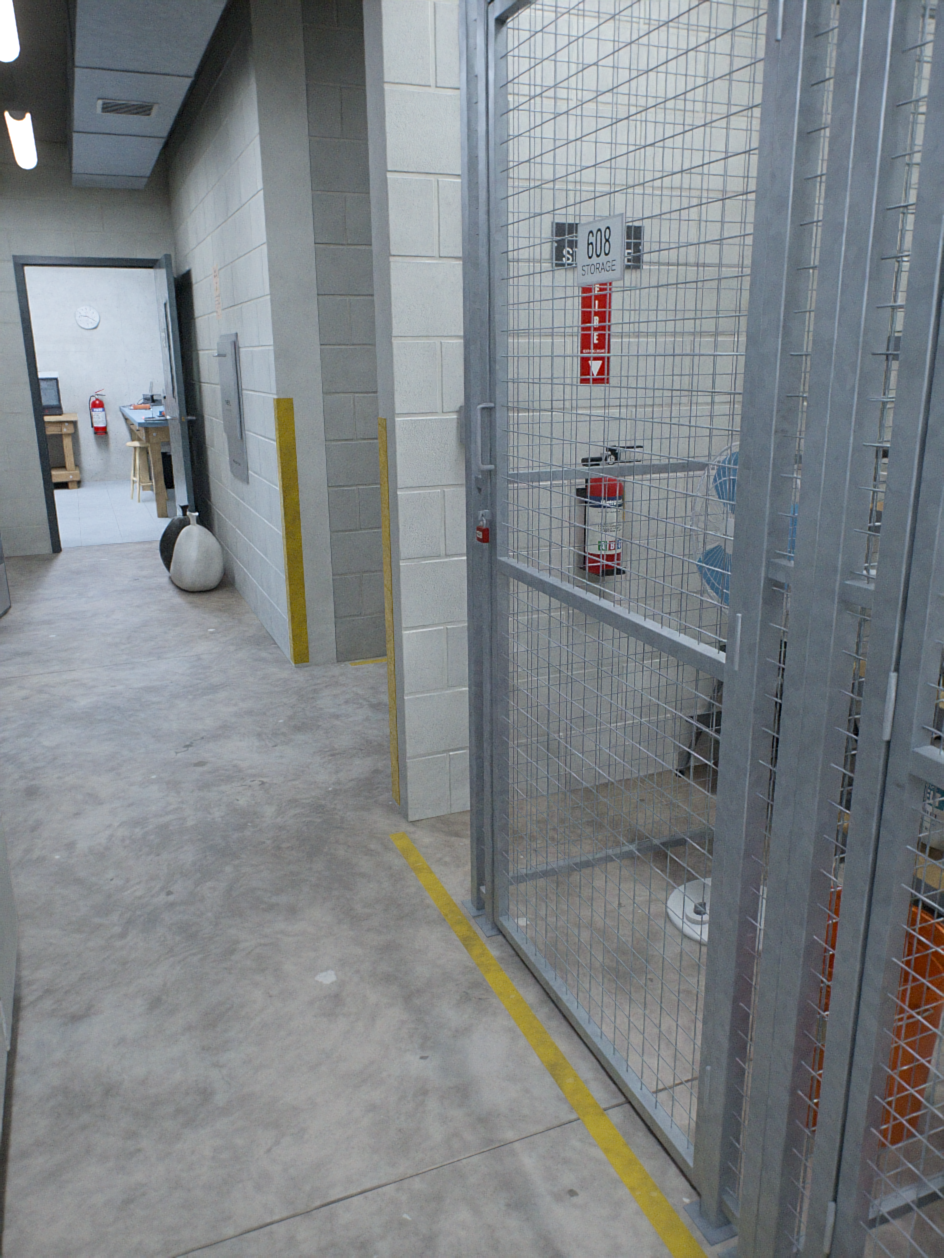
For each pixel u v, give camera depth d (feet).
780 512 4.073
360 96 12.800
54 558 22.677
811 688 3.917
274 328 13.127
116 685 13.806
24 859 9.029
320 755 11.295
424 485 8.808
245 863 8.907
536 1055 6.424
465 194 6.581
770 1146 4.550
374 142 8.186
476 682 7.527
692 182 9.067
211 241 17.222
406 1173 5.511
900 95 3.265
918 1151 5.617
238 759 11.212
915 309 3.224
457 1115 5.926
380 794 10.272
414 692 9.316
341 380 13.652
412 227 8.181
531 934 7.763
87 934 7.839
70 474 34.395
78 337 35.318
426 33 7.832
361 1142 5.732
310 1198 5.355
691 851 9.020
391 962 7.428
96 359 35.729
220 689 13.584
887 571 3.470
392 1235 5.124
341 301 13.377
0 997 5.848
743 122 9.112
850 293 3.481
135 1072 6.317
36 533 23.033
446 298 8.448
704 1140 5.131
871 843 3.705
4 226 21.213
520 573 6.499
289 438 13.569
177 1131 5.831
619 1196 5.343
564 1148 5.670
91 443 36.387
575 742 10.180
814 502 3.777
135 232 22.223
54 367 35.265
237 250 14.931
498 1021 6.756
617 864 8.807
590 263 5.231
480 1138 5.750
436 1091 6.121
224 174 15.253
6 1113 5.987
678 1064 6.327
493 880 7.687
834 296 3.555
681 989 7.070
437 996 7.027
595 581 9.770
